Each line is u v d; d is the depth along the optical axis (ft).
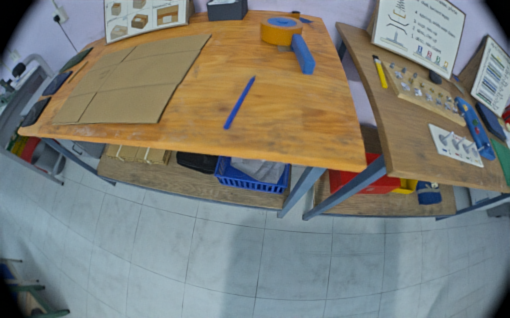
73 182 3.411
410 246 2.861
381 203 2.628
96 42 1.789
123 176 2.797
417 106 1.040
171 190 2.716
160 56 1.200
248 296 2.626
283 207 2.518
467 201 3.189
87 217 3.045
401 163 0.816
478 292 1.860
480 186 0.756
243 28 1.421
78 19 1.378
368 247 2.947
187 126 0.895
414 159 0.829
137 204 3.280
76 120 0.936
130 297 2.407
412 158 0.831
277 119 0.913
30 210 2.846
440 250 2.704
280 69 1.104
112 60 1.291
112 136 0.880
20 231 2.442
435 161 0.827
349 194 1.615
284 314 2.467
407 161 0.822
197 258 2.899
